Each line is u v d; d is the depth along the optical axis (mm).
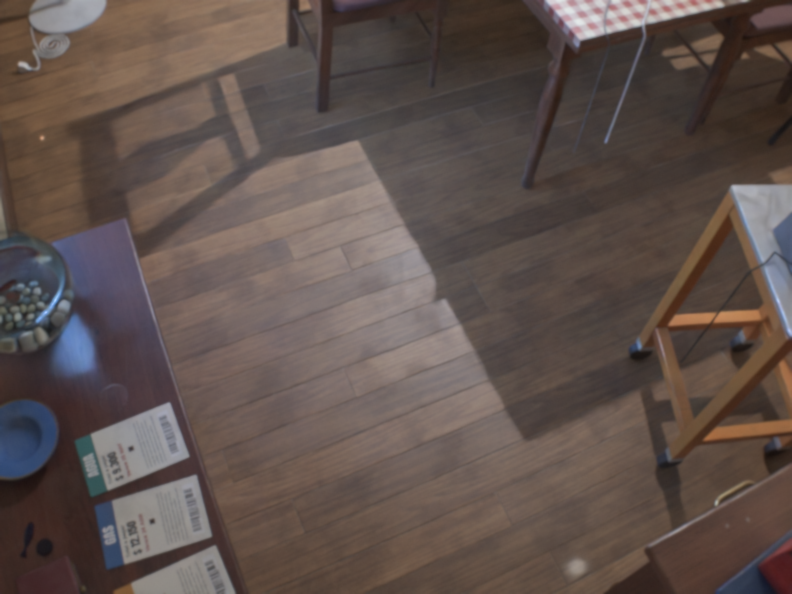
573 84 2890
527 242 2467
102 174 2522
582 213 2546
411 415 2122
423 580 1882
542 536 1958
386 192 2544
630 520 1992
